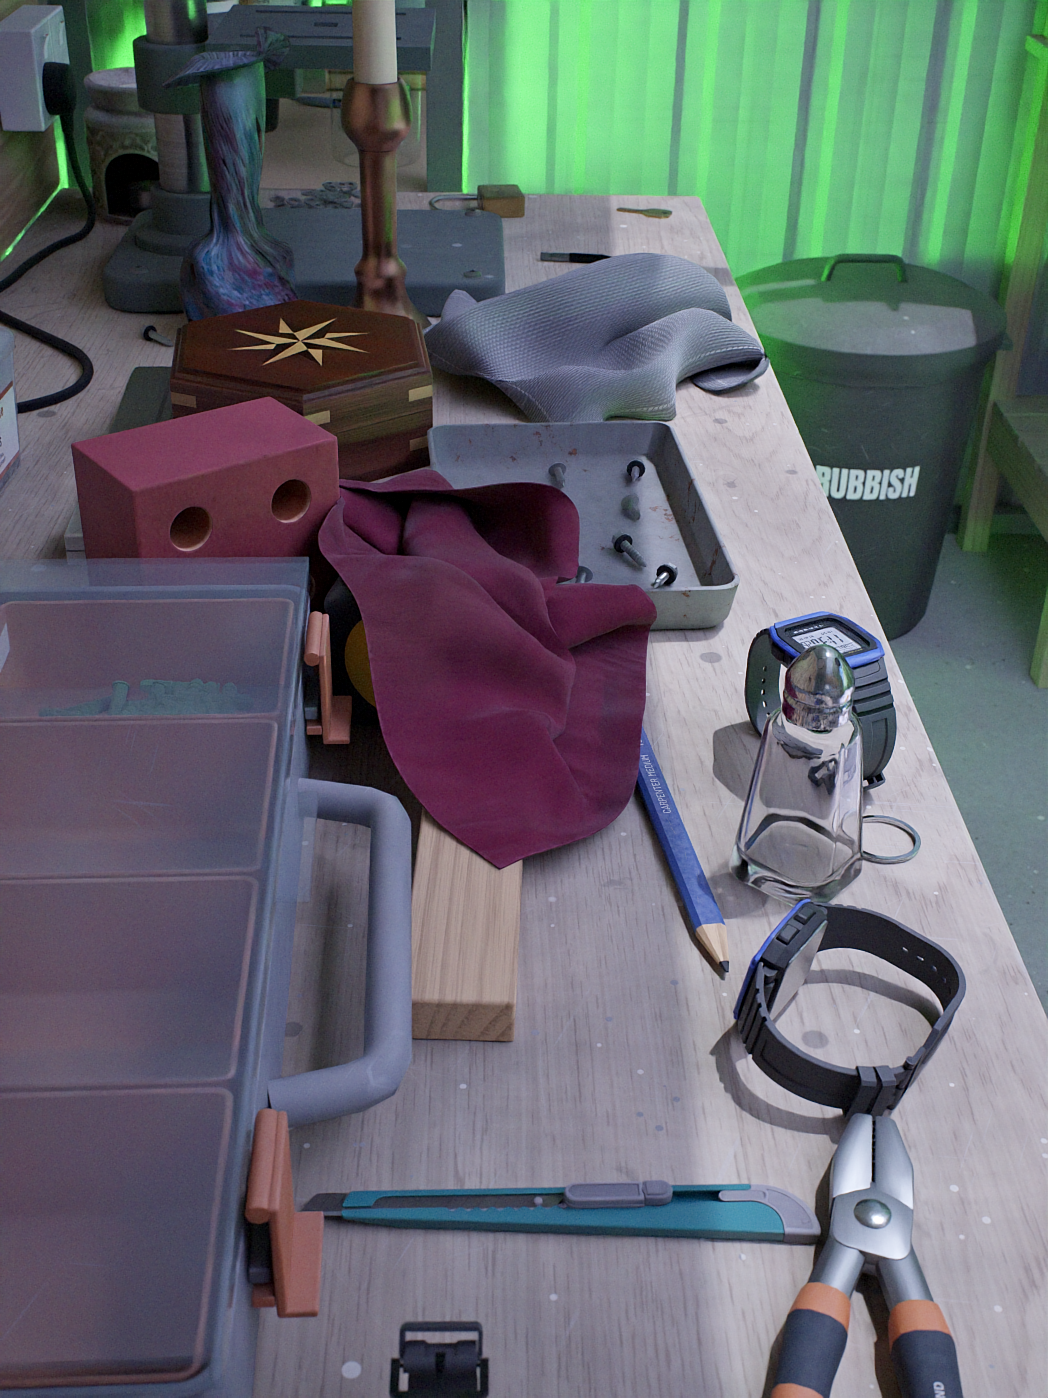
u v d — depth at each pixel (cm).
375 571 74.2
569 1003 61.2
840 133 268.2
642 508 97.1
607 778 73.2
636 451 102.4
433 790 68.6
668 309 116.4
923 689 255.1
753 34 259.9
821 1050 59.4
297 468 79.1
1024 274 269.6
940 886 67.7
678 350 110.2
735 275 280.0
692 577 89.8
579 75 263.6
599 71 262.2
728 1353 48.6
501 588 81.6
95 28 195.1
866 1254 50.2
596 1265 51.2
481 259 129.2
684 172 272.2
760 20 258.9
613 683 80.5
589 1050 59.2
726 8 257.8
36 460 101.8
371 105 111.4
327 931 64.4
